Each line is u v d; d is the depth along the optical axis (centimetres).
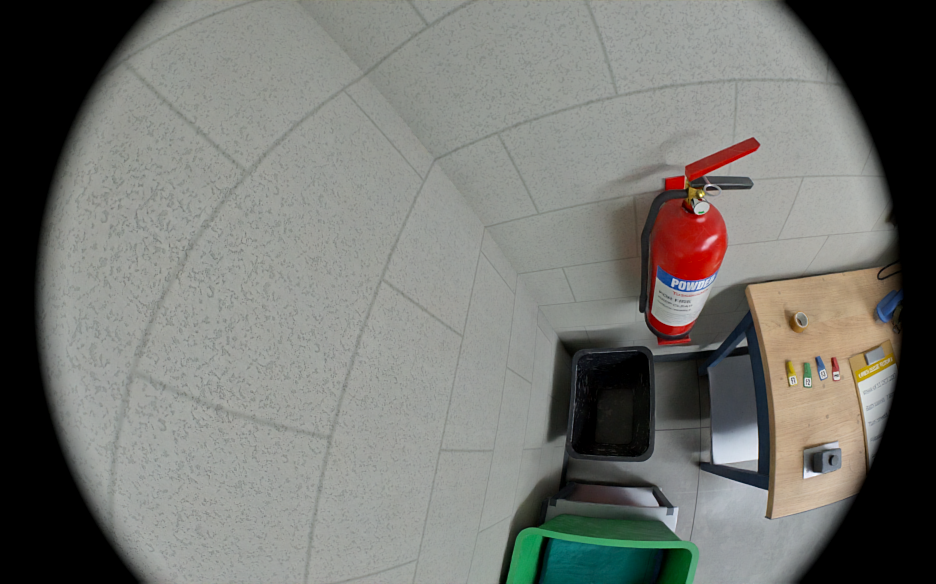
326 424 23.3
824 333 27.9
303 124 22.7
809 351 30.0
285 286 21.6
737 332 60.9
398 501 29.0
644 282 47.1
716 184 24.3
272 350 19.8
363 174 30.7
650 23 16.3
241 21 12.3
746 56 12.8
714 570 47.1
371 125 31.8
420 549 29.8
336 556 19.1
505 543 53.7
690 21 13.5
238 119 16.0
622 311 81.1
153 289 10.9
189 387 12.7
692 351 100.8
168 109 9.5
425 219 41.3
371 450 27.4
